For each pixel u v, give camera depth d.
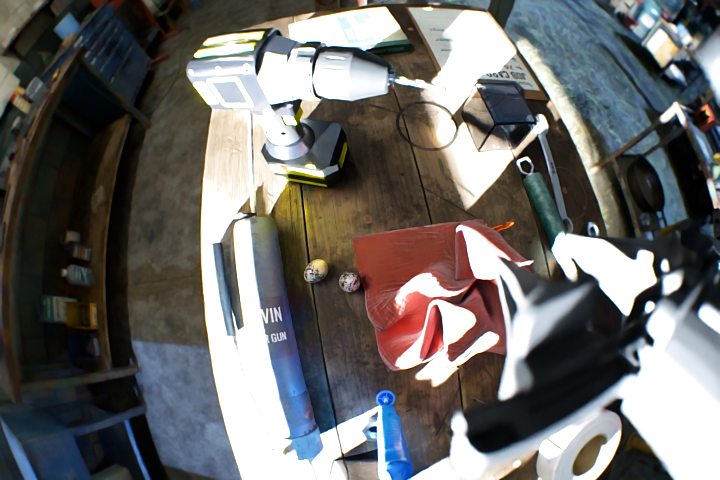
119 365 1.111
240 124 0.406
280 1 1.798
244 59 0.165
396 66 0.422
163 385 1.088
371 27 0.423
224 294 0.323
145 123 1.444
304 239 0.354
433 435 0.285
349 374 0.311
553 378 0.052
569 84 1.456
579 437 0.215
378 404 0.297
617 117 1.386
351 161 0.377
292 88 0.194
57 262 1.010
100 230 1.109
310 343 0.322
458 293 0.274
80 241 1.105
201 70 0.172
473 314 0.265
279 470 0.277
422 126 0.387
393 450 0.158
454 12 0.463
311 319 0.330
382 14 0.436
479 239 0.292
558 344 0.058
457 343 0.271
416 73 0.416
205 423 1.039
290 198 0.368
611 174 1.267
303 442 0.242
